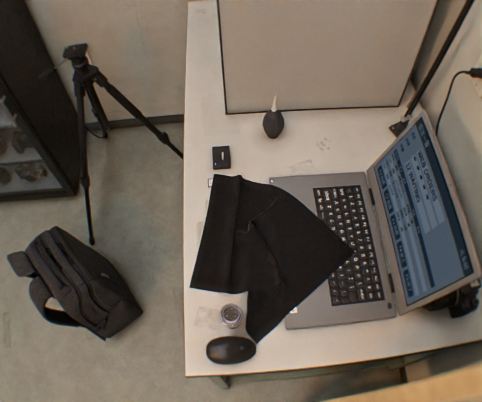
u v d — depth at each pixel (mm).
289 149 1068
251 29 882
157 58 1677
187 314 860
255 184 1015
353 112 1129
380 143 1073
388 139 1079
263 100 1091
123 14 1463
